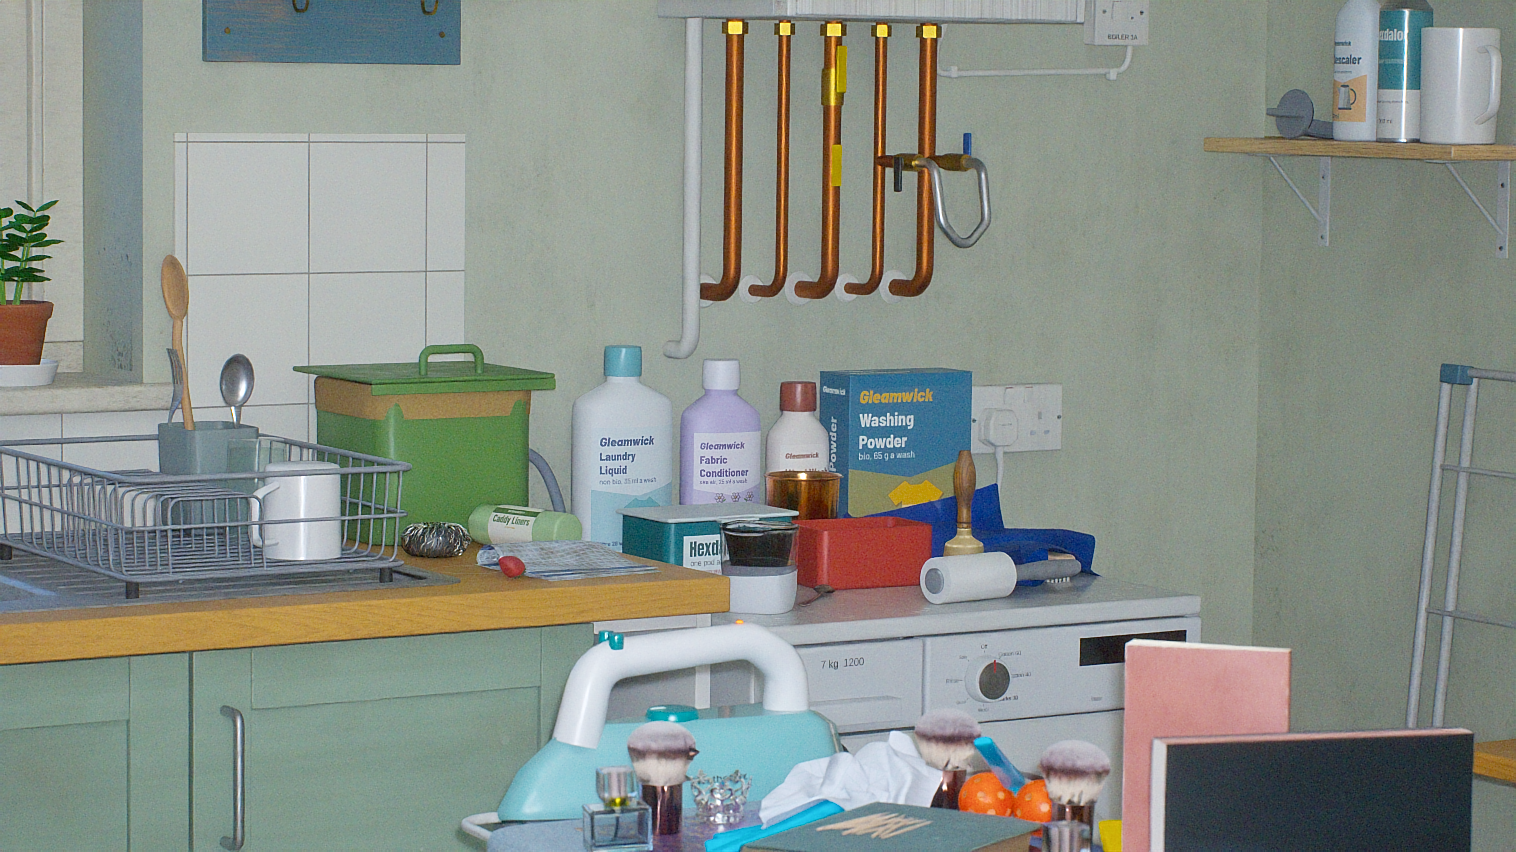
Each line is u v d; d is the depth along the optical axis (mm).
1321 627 5101
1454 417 4866
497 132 4560
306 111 4429
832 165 4713
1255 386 5193
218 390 4392
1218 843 2420
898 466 4700
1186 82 5089
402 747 3897
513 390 4312
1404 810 2454
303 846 3848
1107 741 4355
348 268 4465
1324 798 2438
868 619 4175
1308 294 5099
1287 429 5146
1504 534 4795
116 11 4379
